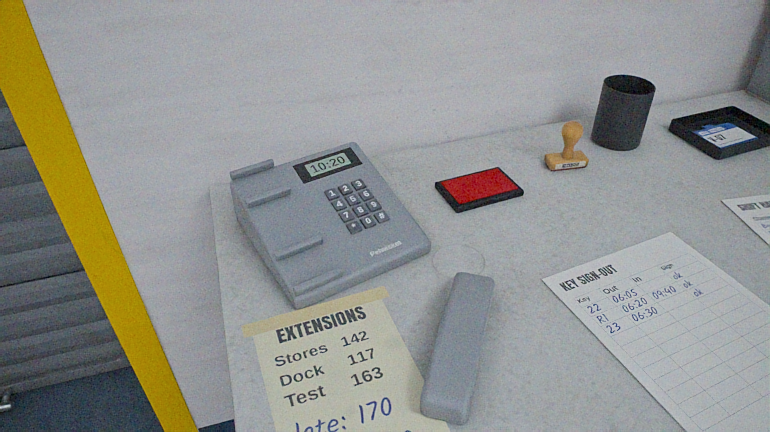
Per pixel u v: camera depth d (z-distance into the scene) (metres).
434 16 0.800
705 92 1.062
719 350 0.551
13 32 0.640
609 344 0.562
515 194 0.774
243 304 0.625
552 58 0.906
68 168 0.759
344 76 0.812
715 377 0.525
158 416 1.118
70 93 0.706
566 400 0.514
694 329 0.575
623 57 0.950
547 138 0.915
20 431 1.289
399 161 0.866
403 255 0.662
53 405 1.348
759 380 0.520
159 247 0.886
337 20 0.759
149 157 0.791
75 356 1.386
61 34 0.662
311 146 0.864
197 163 0.821
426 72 0.850
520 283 0.642
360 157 0.754
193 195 0.850
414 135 0.912
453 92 0.886
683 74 1.016
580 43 0.905
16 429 1.293
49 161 0.745
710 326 0.577
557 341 0.571
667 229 0.715
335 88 0.819
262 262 0.682
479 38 0.843
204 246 0.912
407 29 0.799
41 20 0.646
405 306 0.617
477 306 0.565
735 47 1.017
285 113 0.817
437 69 0.852
